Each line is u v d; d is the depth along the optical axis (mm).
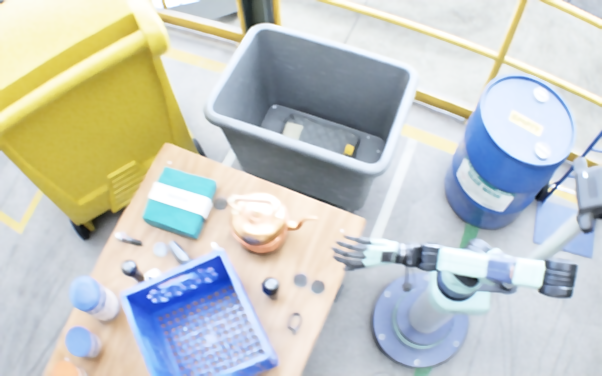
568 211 2635
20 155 1797
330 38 4682
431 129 2888
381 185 2735
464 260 1300
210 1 4083
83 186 2230
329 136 2634
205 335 1543
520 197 2226
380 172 1983
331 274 1645
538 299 2426
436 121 2912
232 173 1812
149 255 1677
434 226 2626
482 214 2461
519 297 2437
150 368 1242
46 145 1857
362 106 2535
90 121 1918
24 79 1521
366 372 2299
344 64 2328
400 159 2803
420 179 2748
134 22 1646
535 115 2076
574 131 2015
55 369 1398
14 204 2706
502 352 2313
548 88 2129
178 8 3649
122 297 1330
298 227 1606
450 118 2921
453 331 2329
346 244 1348
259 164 2439
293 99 2705
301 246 1689
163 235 1710
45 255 2565
